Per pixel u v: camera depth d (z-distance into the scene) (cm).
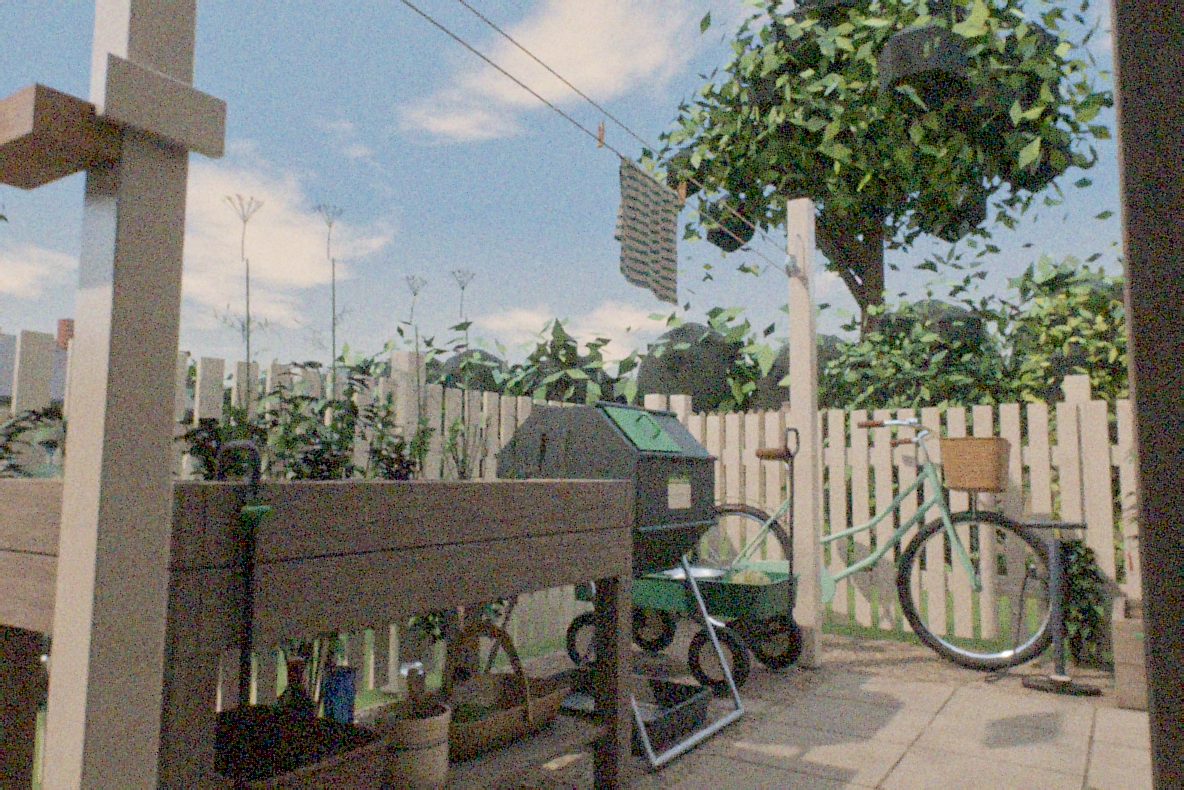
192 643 112.7
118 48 106.7
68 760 98.7
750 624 320.3
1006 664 336.6
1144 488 93.3
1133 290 95.5
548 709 198.1
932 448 402.0
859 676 330.3
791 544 314.2
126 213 104.3
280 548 124.9
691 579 287.0
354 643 279.6
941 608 393.9
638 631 373.4
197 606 113.5
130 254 104.4
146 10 107.7
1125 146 97.2
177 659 110.8
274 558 124.0
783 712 279.3
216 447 134.3
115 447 101.8
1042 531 374.1
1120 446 360.9
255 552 119.0
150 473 105.3
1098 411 366.4
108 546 100.6
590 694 294.0
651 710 275.8
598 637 208.3
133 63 103.6
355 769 139.0
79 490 102.6
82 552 101.0
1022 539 342.5
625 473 239.1
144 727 103.3
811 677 328.8
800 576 349.6
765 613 302.0
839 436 426.7
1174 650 90.7
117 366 102.5
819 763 230.0
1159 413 93.2
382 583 141.6
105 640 99.9
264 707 165.2
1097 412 366.6
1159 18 96.4
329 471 153.2
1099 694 305.2
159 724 110.7
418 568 148.9
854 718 273.2
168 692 110.2
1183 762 89.5
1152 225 95.1
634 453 238.2
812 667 343.8
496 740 183.2
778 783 214.7
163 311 107.7
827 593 376.1
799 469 353.8
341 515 134.9
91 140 101.1
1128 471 358.6
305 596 128.3
